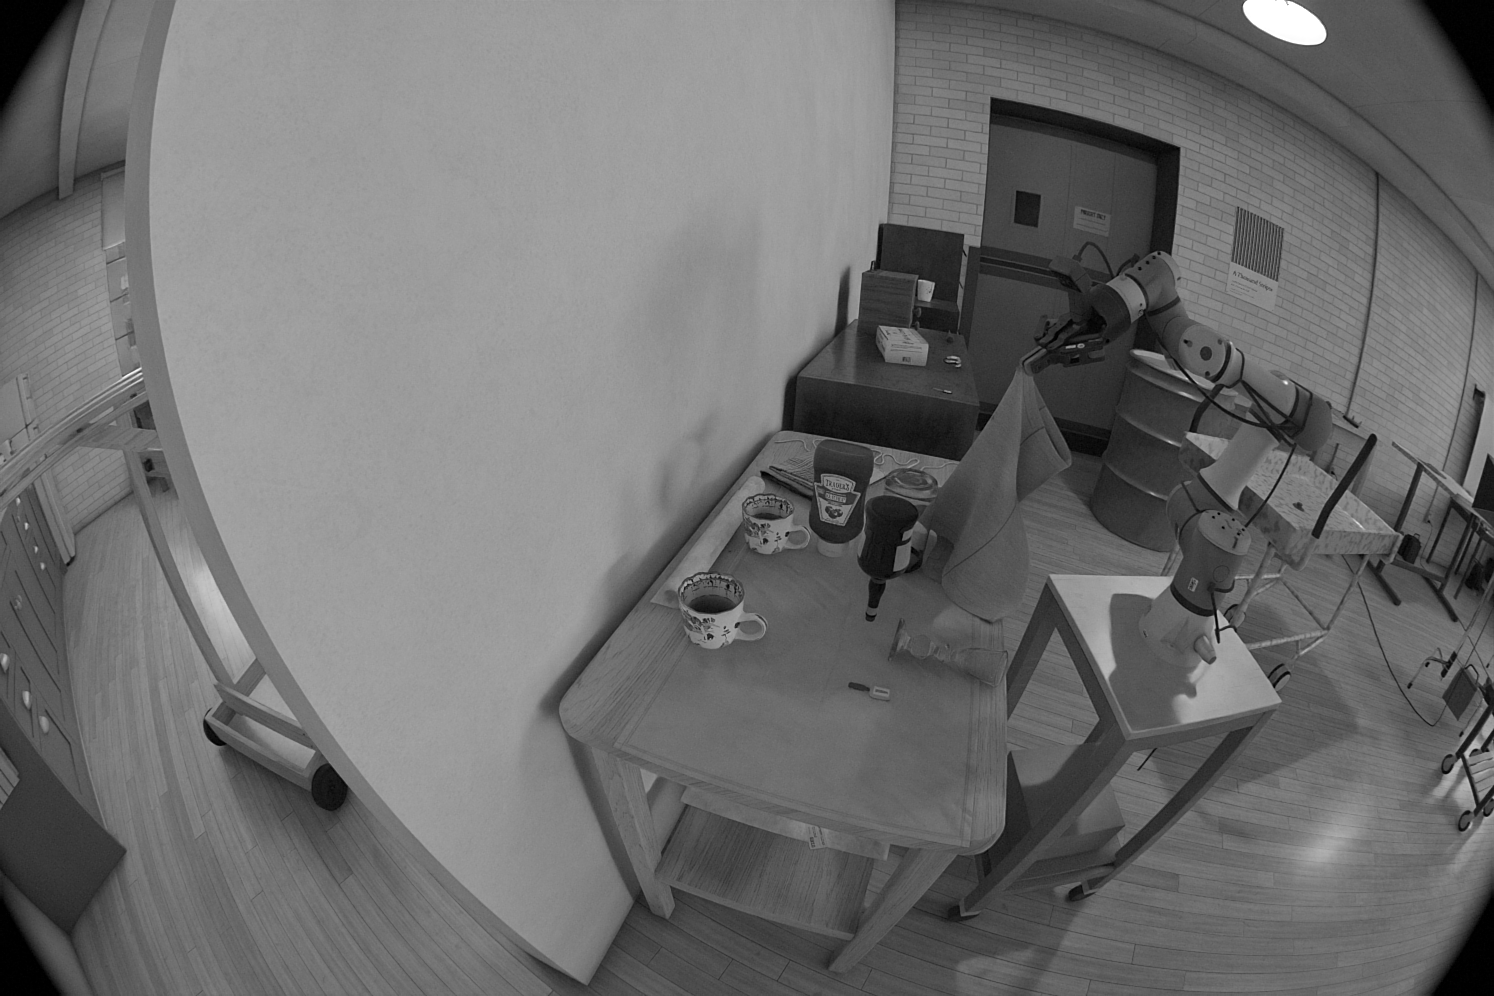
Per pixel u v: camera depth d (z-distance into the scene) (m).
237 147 0.135
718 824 0.829
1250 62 1.087
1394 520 2.016
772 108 0.819
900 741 0.495
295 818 0.881
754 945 0.841
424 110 0.243
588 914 0.707
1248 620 1.620
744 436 1.052
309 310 0.221
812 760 0.478
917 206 2.837
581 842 0.661
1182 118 1.857
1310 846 0.671
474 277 0.343
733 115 0.680
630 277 0.548
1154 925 0.711
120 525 1.876
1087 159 2.555
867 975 0.769
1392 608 1.456
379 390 0.288
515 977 0.712
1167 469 1.956
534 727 0.525
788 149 0.953
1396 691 0.972
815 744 0.495
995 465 0.644
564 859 0.616
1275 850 0.730
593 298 0.495
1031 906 0.854
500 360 0.394
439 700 0.382
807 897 0.706
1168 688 0.538
